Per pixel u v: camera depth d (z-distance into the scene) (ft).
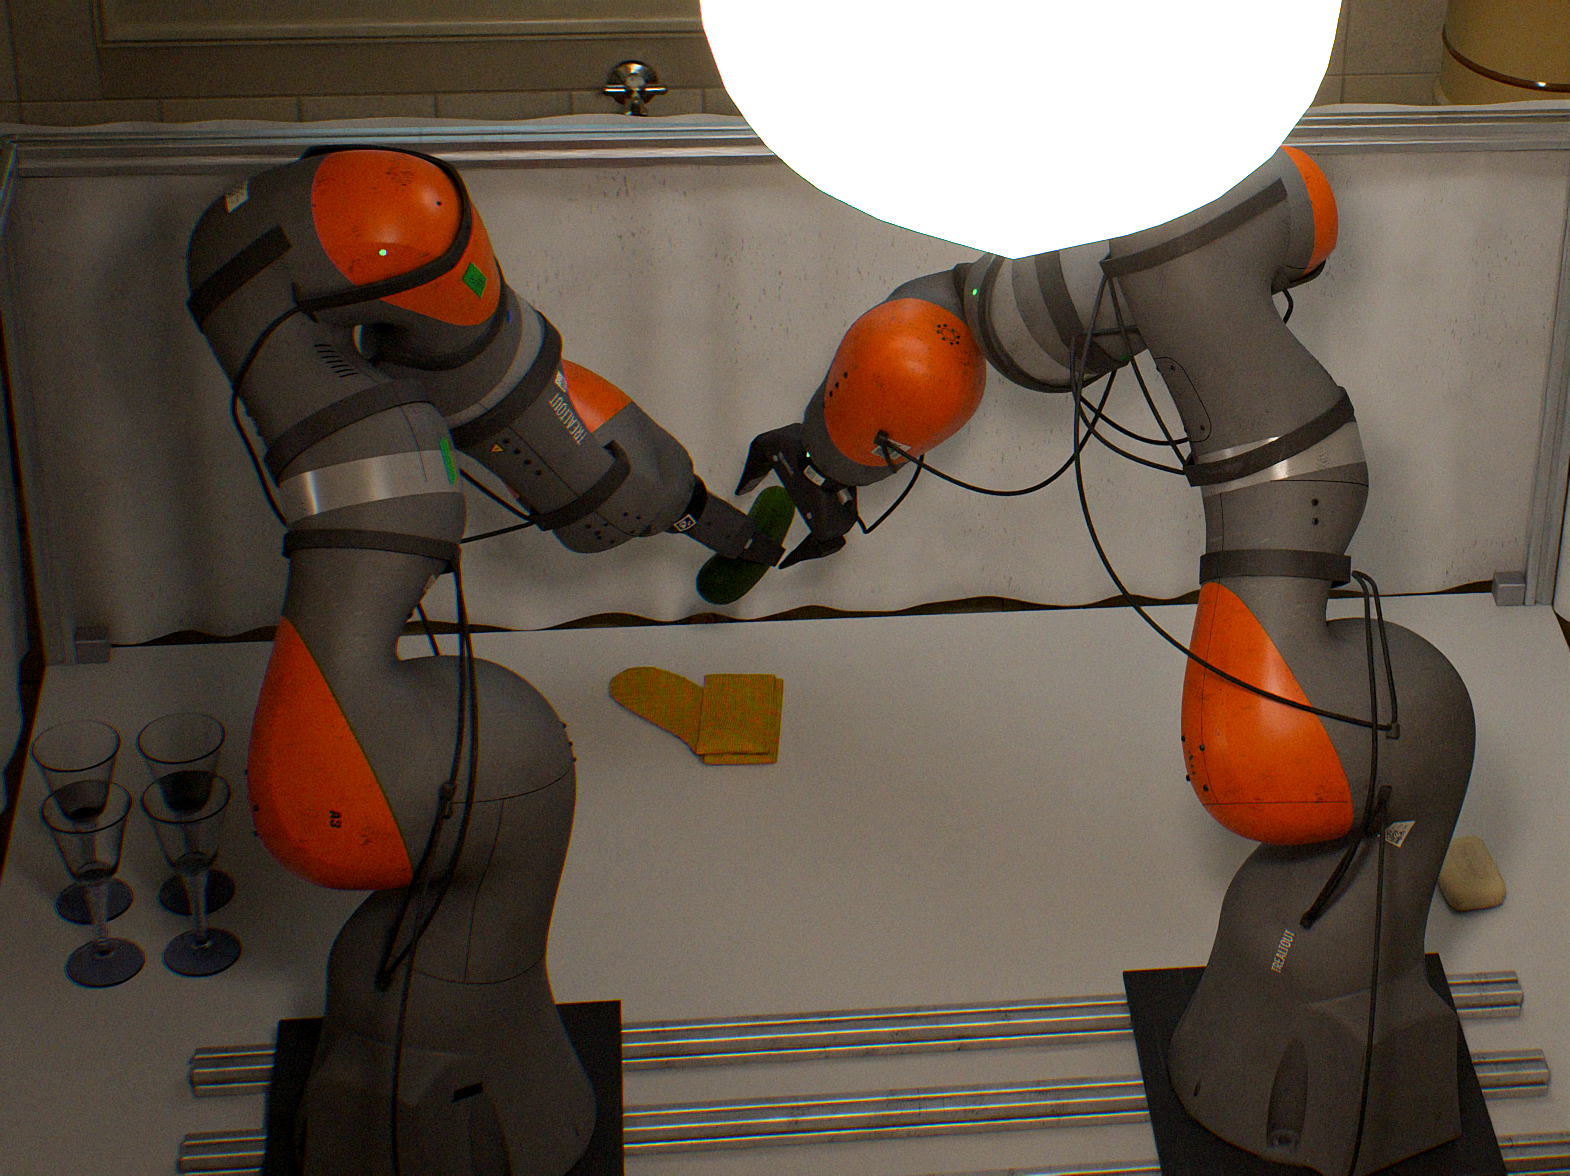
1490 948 11.028
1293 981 9.831
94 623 11.880
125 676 11.752
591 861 11.101
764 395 11.859
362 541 9.151
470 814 9.054
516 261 11.452
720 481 12.011
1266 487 9.560
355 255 9.242
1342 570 9.597
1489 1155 10.071
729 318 11.697
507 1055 9.539
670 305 11.637
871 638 12.211
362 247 9.234
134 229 11.227
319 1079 9.318
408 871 9.132
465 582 12.048
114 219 11.181
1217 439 9.617
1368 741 9.465
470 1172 9.548
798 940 10.847
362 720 9.045
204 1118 10.032
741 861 11.149
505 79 13.712
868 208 3.837
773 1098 10.106
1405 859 9.781
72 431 11.517
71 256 11.201
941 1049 10.456
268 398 9.282
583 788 11.408
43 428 11.337
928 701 11.925
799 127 3.766
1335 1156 9.899
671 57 13.789
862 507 12.141
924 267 11.745
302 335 9.336
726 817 11.330
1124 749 11.771
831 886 11.074
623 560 12.137
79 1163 9.851
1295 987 9.836
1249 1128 9.994
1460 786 9.754
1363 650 9.572
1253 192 9.606
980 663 12.129
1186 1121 10.108
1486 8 12.304
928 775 11.583
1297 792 9.444
